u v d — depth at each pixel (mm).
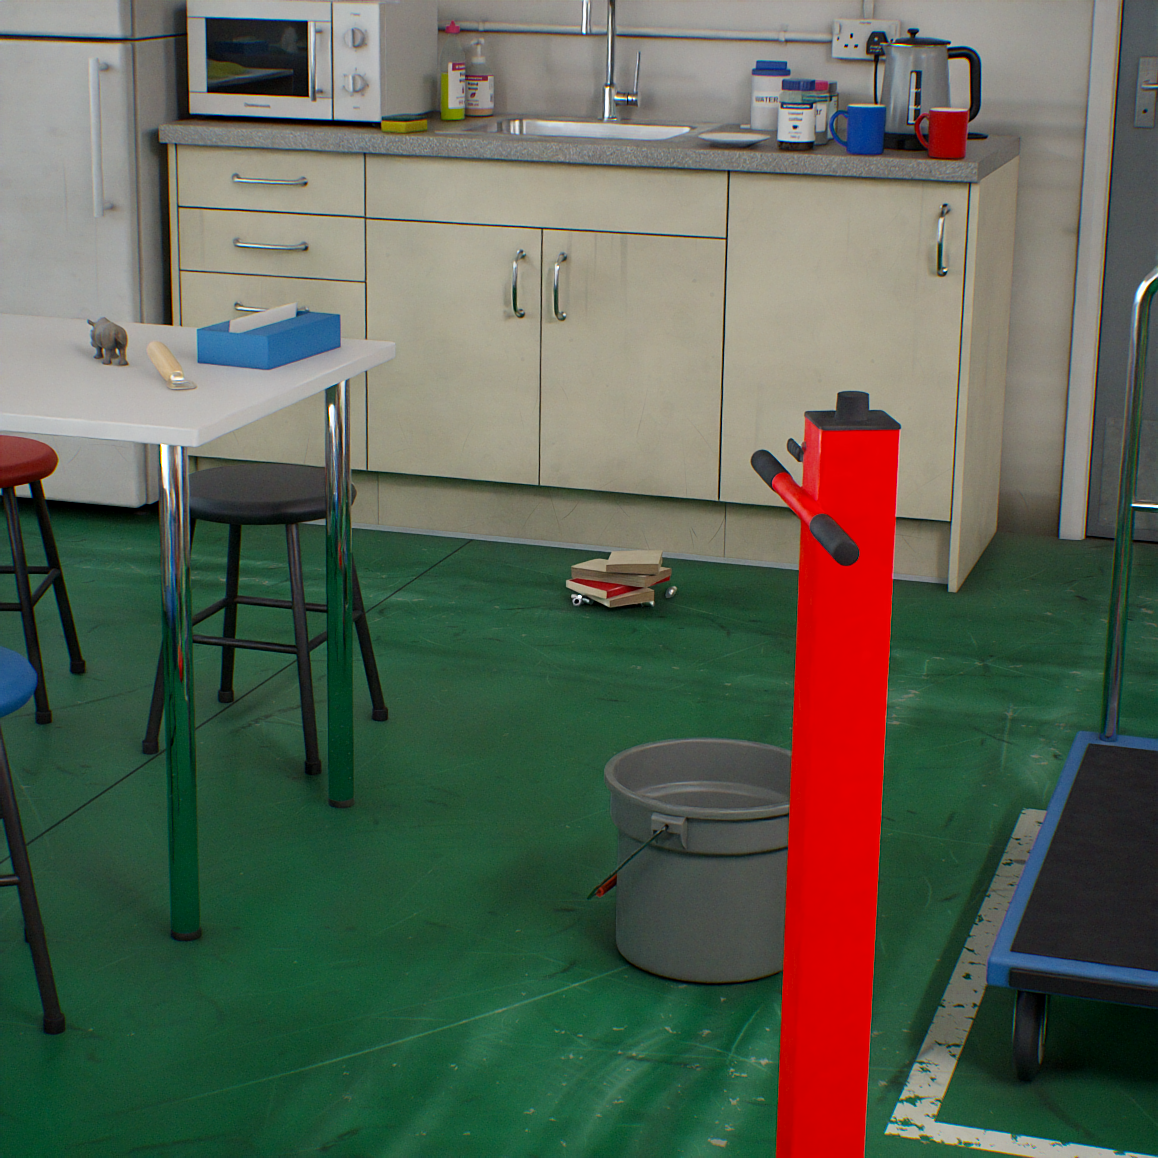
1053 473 5773
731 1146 2975
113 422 3299
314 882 3740
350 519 3929
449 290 5509
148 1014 3297
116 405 3403
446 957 3486
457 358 5543
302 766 4228
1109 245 5610
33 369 3642
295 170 5549
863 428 2058
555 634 4993
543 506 5638
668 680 4715
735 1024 3294
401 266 5529
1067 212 5618
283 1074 3137
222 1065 3159
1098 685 4724
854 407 2072
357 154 5496
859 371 5277
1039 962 3043
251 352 3665
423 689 4641
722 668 4792
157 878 3746
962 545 5350
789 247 5256
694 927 3382
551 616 5115
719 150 5210
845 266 5231
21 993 3353
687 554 5561
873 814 2151
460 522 5710
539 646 4913
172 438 3277
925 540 5391
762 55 5737
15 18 5552
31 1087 3094
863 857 2160
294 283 5616
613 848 3889
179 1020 3281
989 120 5620
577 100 5895
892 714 4540
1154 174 5543
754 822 3336
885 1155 2959
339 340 3845
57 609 5111
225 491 4187
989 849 3908
